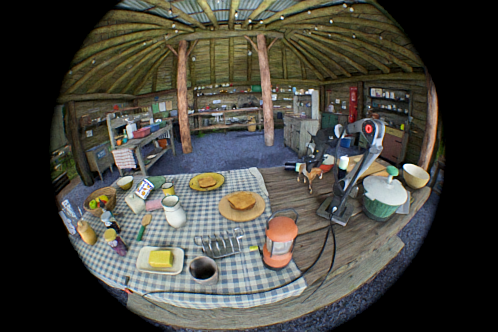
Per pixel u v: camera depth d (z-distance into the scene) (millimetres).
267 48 3225
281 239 307
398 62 1526
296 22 2320
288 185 848
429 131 836
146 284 262
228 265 391
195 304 257
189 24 2528
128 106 3945
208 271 354
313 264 358
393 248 471
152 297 241
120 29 1153
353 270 475
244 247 465
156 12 1433
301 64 4341
